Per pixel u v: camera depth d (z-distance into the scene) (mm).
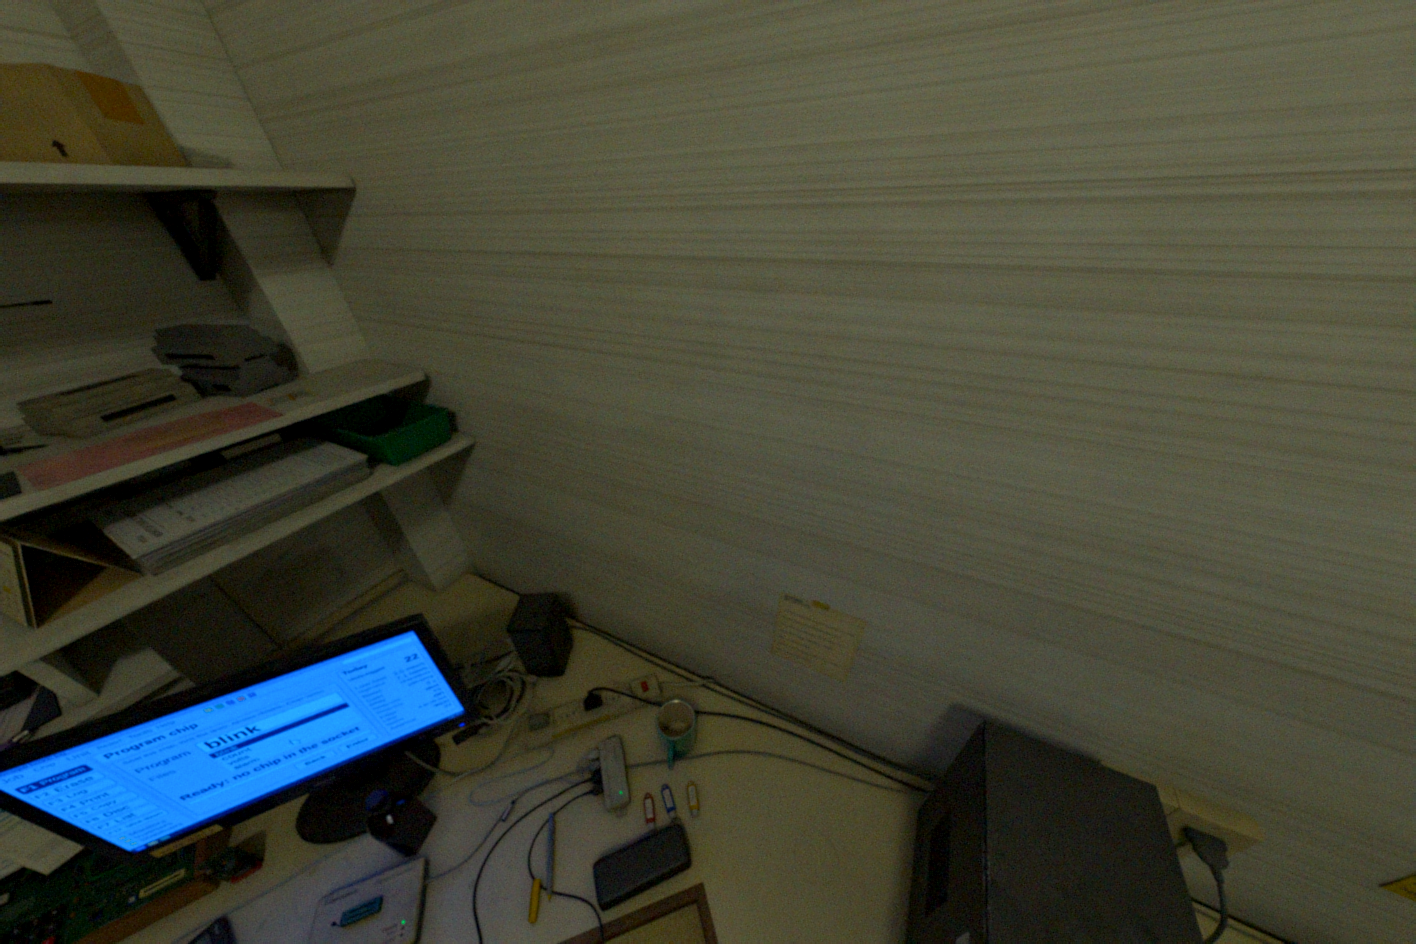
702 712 954
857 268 456
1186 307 362
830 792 826
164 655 908
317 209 796
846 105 391
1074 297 391
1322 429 365
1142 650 537
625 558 955
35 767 520
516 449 920
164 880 700
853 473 587
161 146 570
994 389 458
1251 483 404
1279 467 390
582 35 455
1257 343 355
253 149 740
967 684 698
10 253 651
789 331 524
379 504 1112
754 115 426
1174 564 470
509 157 568
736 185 465
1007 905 435
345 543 1163
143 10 615
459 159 603
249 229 760
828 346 512
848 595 712
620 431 748
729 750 893
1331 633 439
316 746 682
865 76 375
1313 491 388
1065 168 351
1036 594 561
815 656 832
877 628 722
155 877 709
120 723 538
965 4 330
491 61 512
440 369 890
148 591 583
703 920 685
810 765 863
